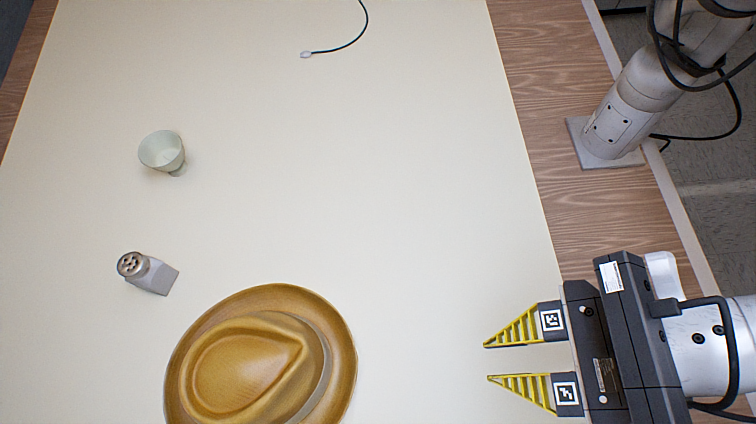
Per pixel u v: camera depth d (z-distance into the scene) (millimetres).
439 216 749
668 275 337
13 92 897
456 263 711
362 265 713
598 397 356
